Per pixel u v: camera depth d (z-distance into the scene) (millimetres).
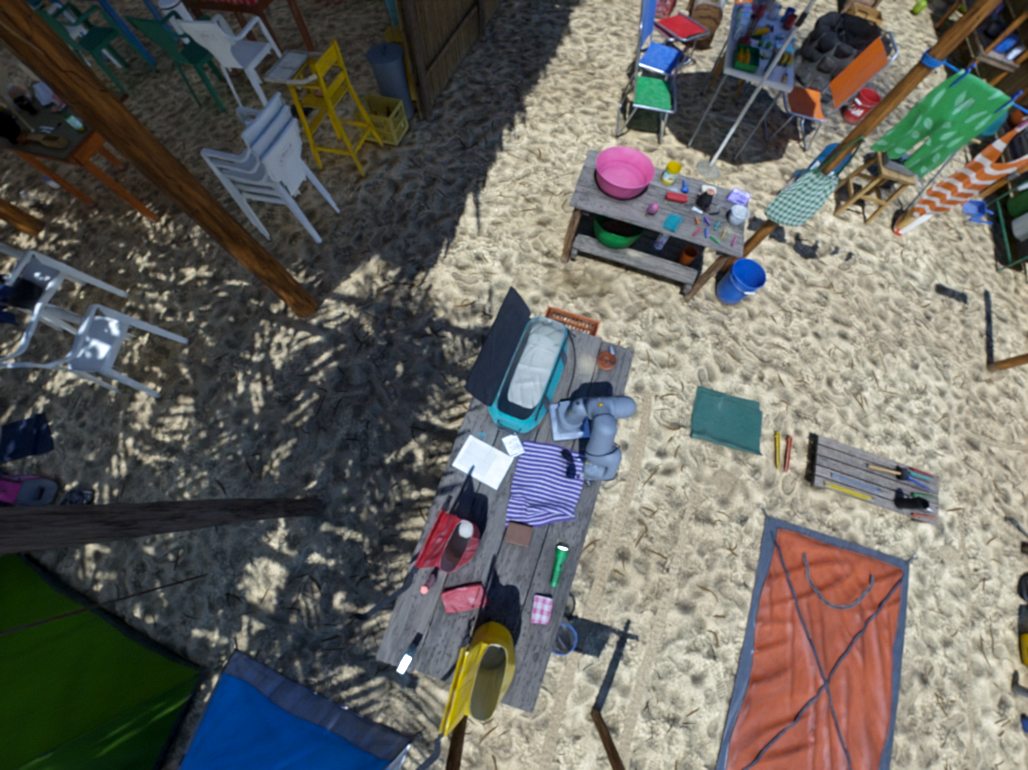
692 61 3360
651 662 1919
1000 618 1944
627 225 2367
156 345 2447
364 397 2335
